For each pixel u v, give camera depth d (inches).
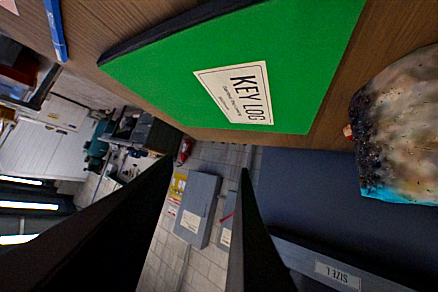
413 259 9.29
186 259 65.84
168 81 6.27
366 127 4.25
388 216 10.70
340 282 8.94
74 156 163.73
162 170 2.71
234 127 10.05
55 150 148.96
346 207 12.31
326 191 13.52
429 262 8.87
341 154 13.84
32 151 134.24
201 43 3.95
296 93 5.02
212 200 65.97
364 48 3.54
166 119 14.47
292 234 13.52
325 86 4.33
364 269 8.73
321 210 13.22
